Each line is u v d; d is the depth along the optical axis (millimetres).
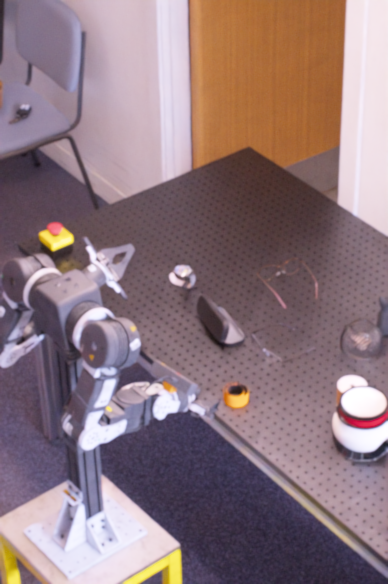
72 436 3066
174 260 3926
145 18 4802
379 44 3841
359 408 3248
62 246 3936
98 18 5070
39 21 5176
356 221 4063
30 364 4764
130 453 4408
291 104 5210
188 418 4534
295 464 3270
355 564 4018
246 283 3834
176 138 5015
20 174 5729
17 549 3465
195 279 3853
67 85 5101
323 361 3565
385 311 3611
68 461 3353
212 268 3892
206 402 3295
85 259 3938
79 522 3411
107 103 5260
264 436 3348
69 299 3004
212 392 3479
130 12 4869
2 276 3174
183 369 3558
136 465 4365
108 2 4966
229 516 4183
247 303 3763
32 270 3127
